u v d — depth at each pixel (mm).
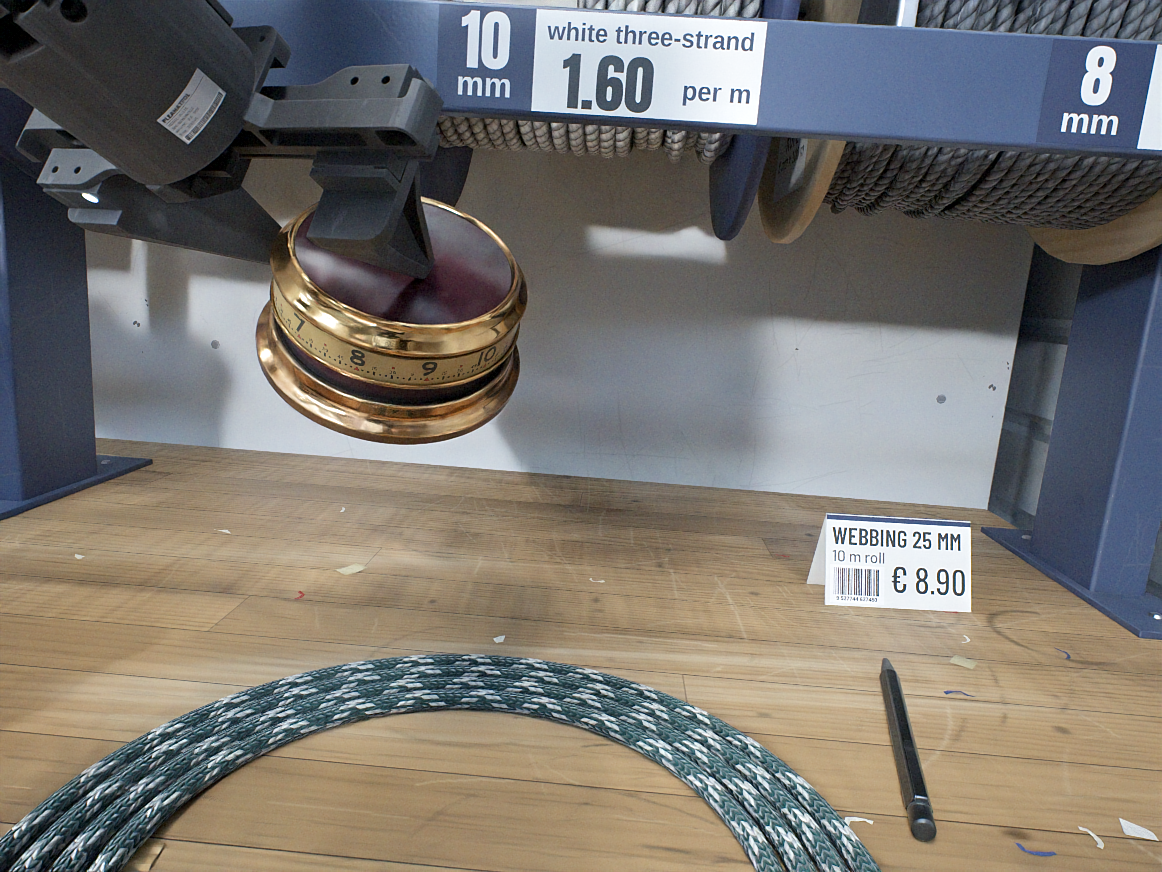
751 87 304
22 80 199
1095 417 510
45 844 222
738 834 251
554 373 714
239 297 716
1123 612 468
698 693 347
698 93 305
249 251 325
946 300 683
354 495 616
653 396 713
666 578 484
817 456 715
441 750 292
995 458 707
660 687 350
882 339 692
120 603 396
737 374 705
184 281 716
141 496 575
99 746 280
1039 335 696
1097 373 511
